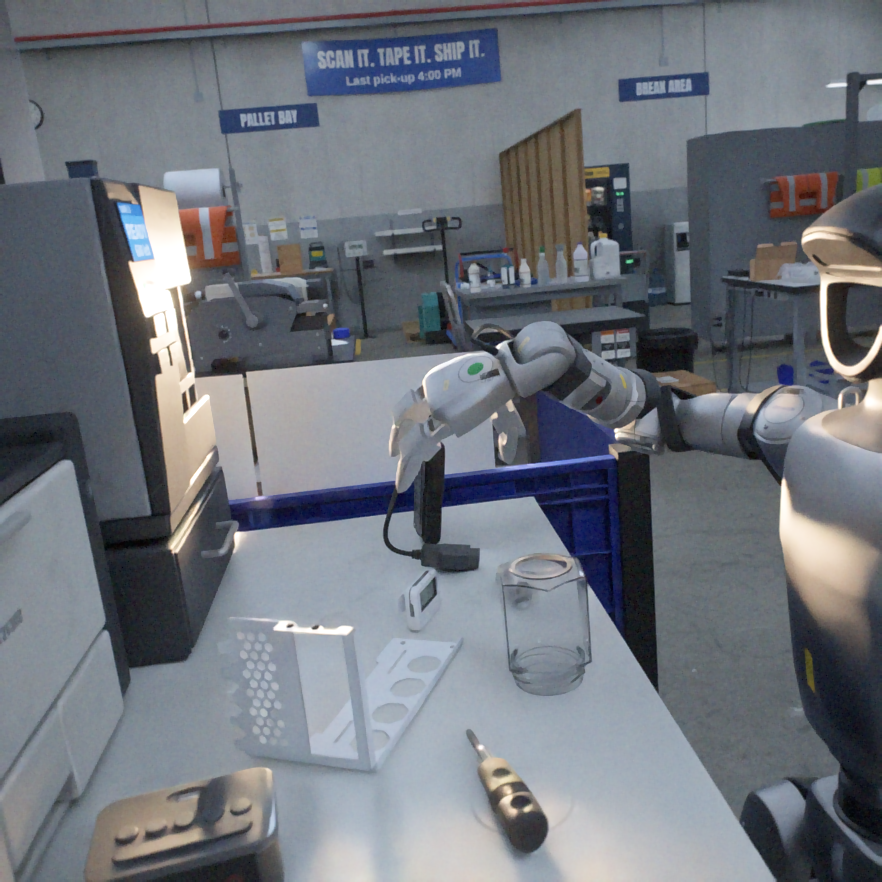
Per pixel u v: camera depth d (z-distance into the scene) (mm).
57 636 585
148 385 754
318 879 522
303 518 1283
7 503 545
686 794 566
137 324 741
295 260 10242
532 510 1138
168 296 937
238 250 4829
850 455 680
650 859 513
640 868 507
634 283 7578
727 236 7180
